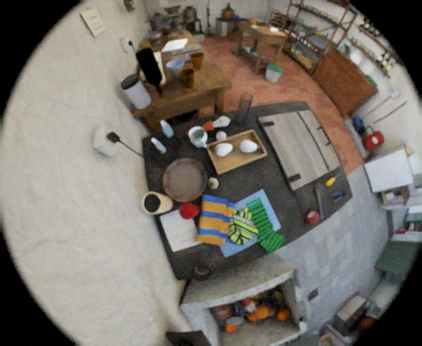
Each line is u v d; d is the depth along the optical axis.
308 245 1.125
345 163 1.369
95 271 0.151
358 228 1.104
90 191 0.229
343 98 1.394
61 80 0.124
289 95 1.679
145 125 0.755
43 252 0.064
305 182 0.547
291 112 0.658
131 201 0.408
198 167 0.586
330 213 0.519
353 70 0.903
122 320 0.123
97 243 0.195
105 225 0.244
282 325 0.353
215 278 0.522
